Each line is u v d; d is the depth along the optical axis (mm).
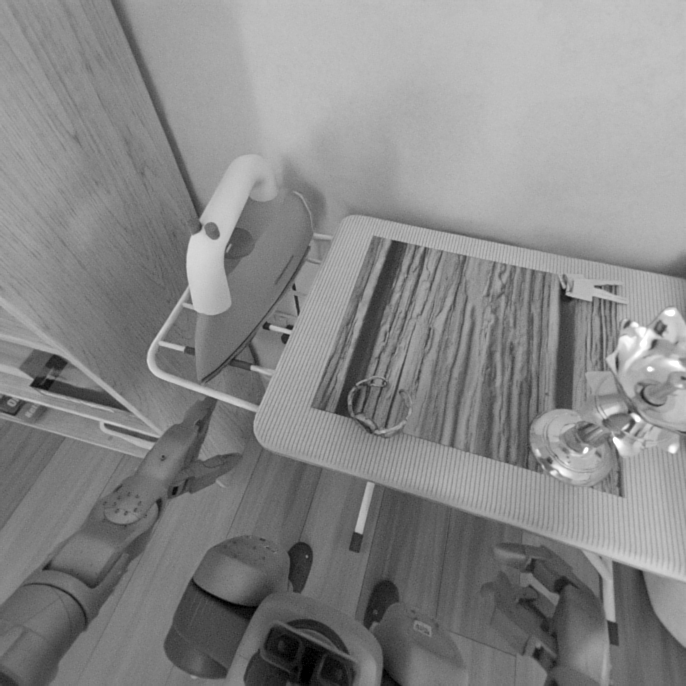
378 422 411
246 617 438
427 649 447
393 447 400
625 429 301
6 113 375
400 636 463
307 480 1211
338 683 346
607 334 464
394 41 420
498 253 526
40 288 445
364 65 445
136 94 506
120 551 366
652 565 358
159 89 542
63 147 432
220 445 1051
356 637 398
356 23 417
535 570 458
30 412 1184
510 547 467
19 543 1132
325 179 580
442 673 434
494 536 1143
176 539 1134
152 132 545
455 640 1030
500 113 446
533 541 1139
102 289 527
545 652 397
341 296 491
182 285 696
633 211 497
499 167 495
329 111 497
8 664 278
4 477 1216
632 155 447
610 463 384
